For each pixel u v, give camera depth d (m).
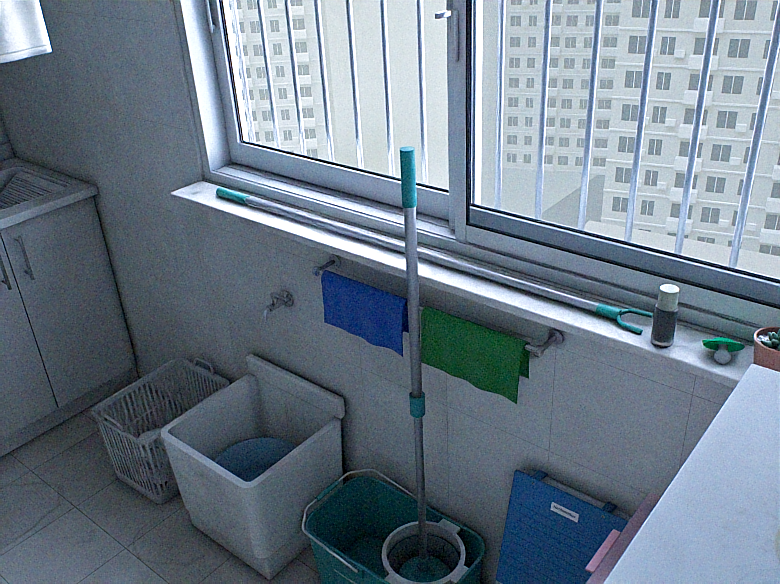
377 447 2.272
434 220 1.860
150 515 2.524
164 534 2.447
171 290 2.693
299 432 2.459
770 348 1.270
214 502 2.220
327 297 1.976
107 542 2.430
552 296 1.541
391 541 2.077
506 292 1.591
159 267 2.680
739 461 0.481
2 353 2.666
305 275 2.150
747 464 0.479
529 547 1.865
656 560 0.418
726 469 0.476
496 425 1.898
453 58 1.532
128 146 2.477
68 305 2.815
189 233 2.457
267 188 2.114
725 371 1.310
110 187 2.669
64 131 2.716
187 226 2.447
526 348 1.616
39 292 2.710
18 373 2.734
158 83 2.224
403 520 2.249
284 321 2.314
